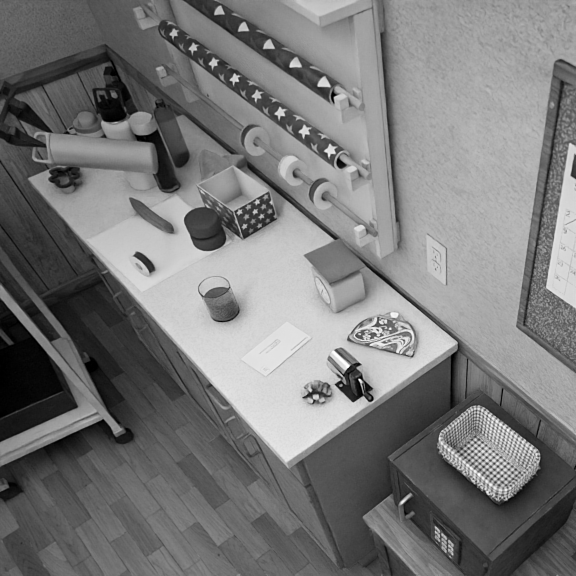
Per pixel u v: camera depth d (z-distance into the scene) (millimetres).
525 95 981
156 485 2361
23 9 2099
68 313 2805
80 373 2357
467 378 1729
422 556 1585
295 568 2204
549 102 933
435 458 1449
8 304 1789
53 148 1437
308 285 1692
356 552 2066
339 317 1633
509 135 1058
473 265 1374
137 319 2225
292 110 1503
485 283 1381
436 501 1391
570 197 1023
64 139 1443
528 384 1501
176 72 1773
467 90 1069
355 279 1590
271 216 1804
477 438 1476
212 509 2315
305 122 1372
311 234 1800
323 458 1521
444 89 1110
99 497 2327
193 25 1627
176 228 1796
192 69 1798
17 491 2306
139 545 2232
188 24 1645
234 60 1573
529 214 1139
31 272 2673
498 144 1091
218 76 1494
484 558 1350
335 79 1291
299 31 1285
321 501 1659
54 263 2716
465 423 1431
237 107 1724
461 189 1245
